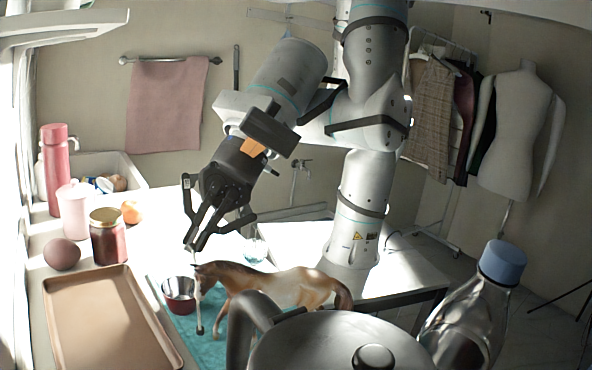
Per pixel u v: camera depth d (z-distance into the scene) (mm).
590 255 1632
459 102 1817
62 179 691
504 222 1820
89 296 499
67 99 1166
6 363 253
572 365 1348
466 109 1787
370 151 786
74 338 408
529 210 2035
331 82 614
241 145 501
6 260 397
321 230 1050
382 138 515
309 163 2029
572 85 1622
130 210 723
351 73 545
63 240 539
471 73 1822
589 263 1637
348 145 576
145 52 1288
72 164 1212
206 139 1608
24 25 277
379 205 833
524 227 2076
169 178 1570
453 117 1750
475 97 1935
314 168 2065
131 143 1327
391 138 525
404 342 211
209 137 1614
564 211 1802
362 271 866
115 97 1288
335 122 554
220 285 594
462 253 2591
